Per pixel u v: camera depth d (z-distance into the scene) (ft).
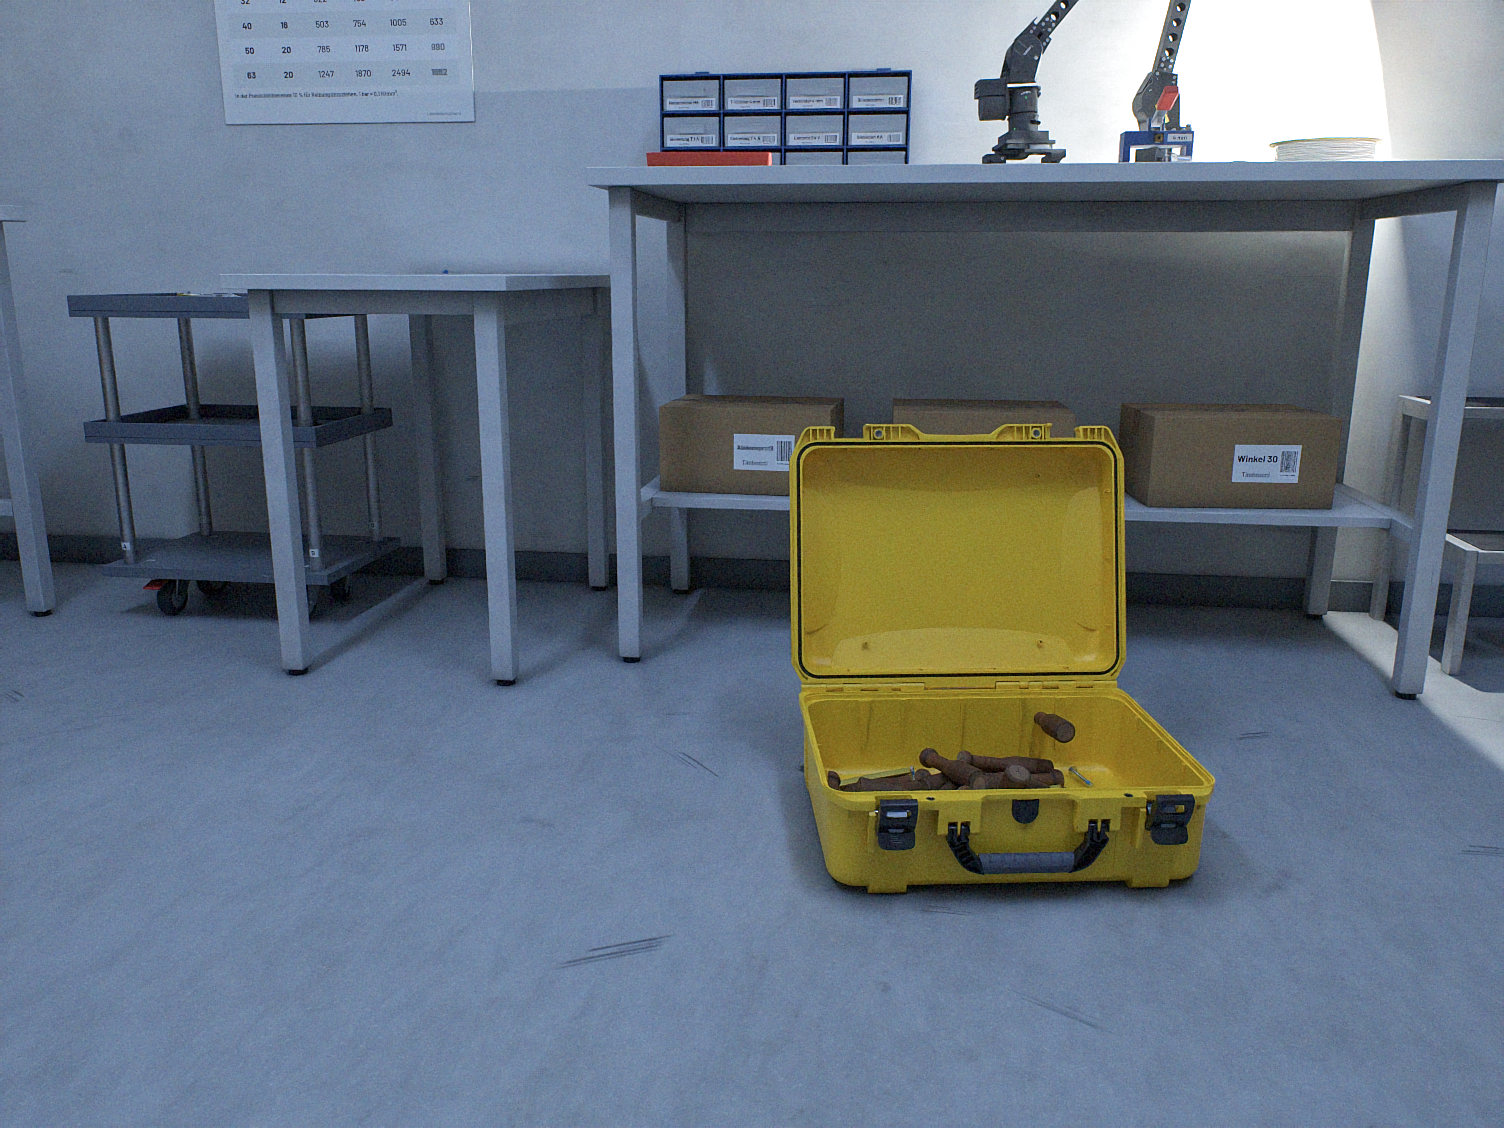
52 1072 3.624
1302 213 7.825
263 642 7.810
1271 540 8.599
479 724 6.411
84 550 9.872
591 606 8.675
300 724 6.402
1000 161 7.608
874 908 4.571
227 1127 3.394
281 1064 3.663
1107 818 4.542
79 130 9.077
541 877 4.796
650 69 8.414
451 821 5.280
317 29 8.649
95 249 9.284
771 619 8.367
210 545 8.781
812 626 5.810
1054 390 8.557
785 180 6.515
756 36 8.268
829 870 4.700
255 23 8.699
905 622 5.853
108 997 3.997
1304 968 4.188
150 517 9.763
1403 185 6.482
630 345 6.943
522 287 6.592
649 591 9.088
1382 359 8.213
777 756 6.001
